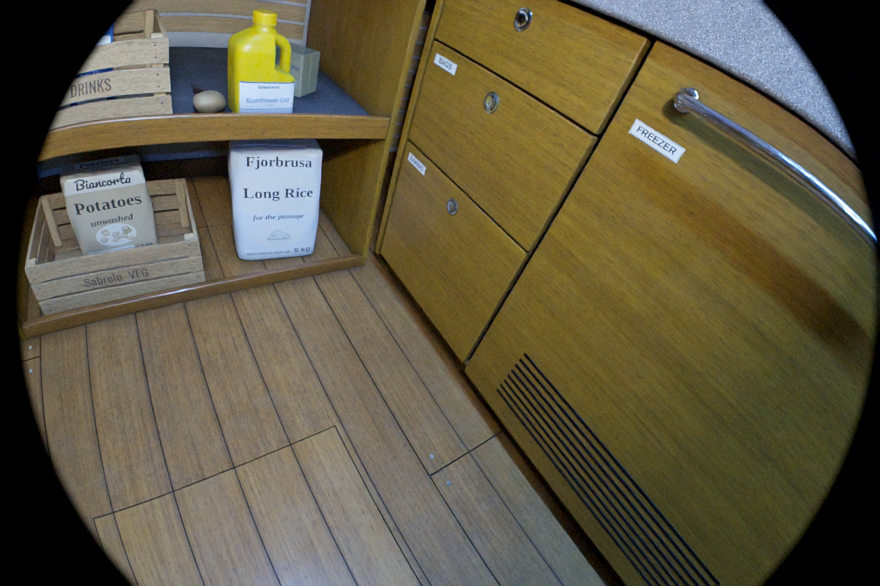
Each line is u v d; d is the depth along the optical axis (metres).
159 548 0.551
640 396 0.568
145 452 0.652
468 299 0.847
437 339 1.095
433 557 0.690
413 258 0.989
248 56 0.663
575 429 0.686
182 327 0.866
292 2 1.071
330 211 1.309
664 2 0.396
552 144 0.591
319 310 1.038
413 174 0.904
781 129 0.354
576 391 0.665
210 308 0.930
